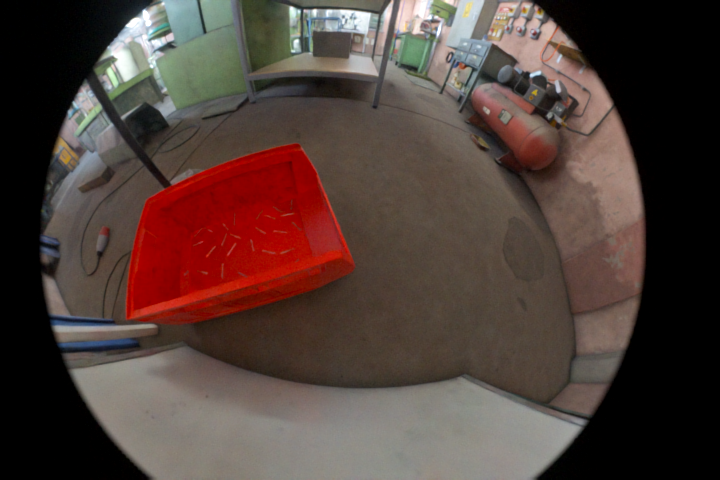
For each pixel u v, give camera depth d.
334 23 3.027
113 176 0.551
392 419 0.190
